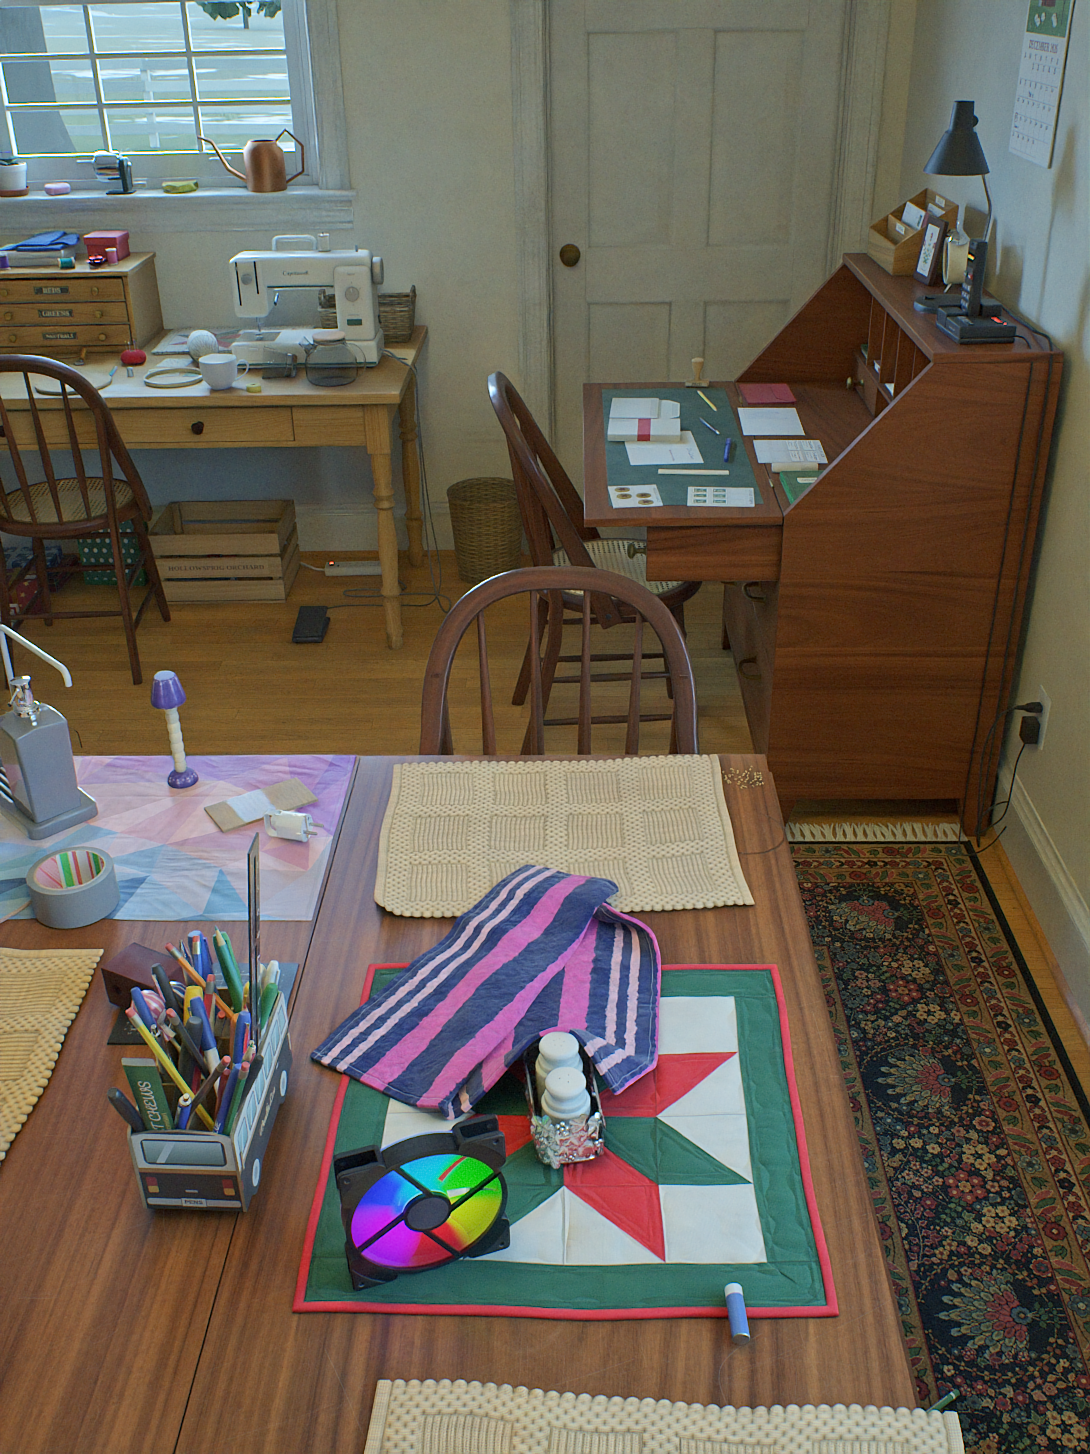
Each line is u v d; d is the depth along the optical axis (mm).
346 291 3637
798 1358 1107
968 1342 1945
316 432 3635
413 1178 1127
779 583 2788
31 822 1783
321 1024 1467
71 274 3838
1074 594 2604
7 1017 1475
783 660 2869
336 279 3638
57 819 1789
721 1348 1116
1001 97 3021
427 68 3871
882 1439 1039
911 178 3852
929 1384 1889
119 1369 1107
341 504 4506
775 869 1703
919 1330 1964
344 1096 1368
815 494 2691
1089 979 2489
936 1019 2541
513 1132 1323
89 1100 1373
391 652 3937
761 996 1492
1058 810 2698
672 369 4360
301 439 3645
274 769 1931
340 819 1817
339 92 3888
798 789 3021
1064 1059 2443
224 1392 1088
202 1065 1233
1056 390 2582
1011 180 2959
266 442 3651
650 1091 1368
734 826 1788
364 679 3792
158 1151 1203
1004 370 2566
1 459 4455
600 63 3938
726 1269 1181
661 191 4106
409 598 4267
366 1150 1120
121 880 1702
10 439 3446
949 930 2772
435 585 4352
